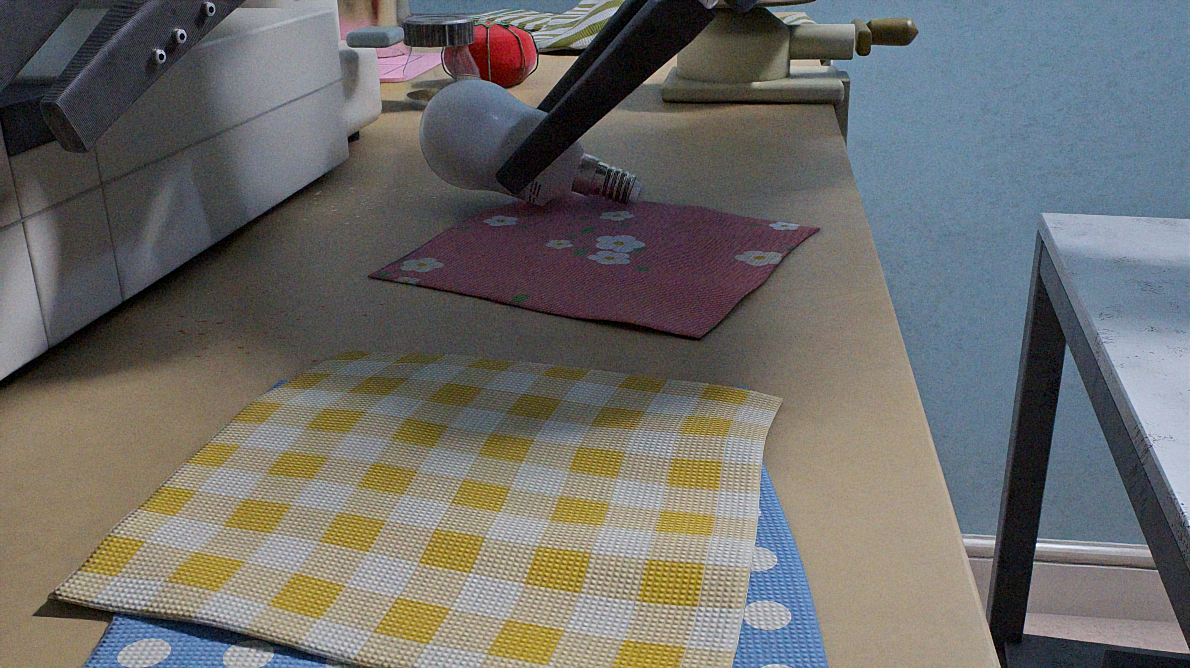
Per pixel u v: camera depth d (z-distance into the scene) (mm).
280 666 187
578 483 243
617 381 292
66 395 294
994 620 1154
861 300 352
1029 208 1273
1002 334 1332
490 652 188
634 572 208
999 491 1407
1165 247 923
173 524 227
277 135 446
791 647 190
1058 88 1221
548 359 311
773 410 276
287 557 217
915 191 1284
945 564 214
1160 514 573
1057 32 1200
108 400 291
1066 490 1394
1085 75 1212
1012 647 1148
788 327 331
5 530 231
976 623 197
